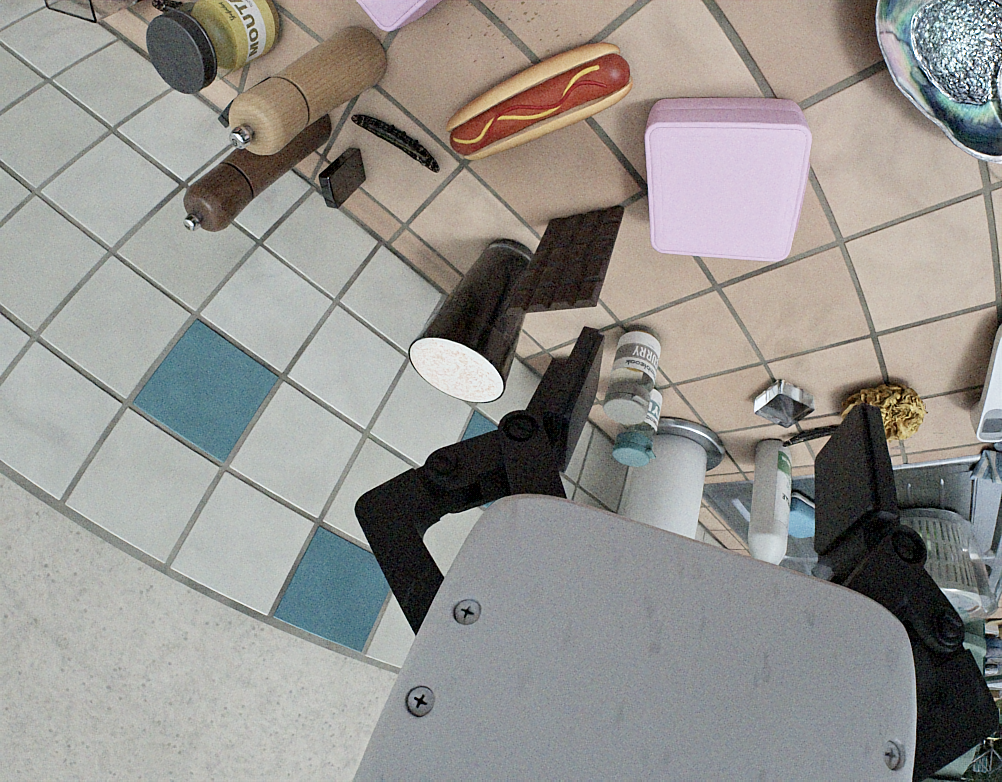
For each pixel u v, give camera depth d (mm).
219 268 360
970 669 59
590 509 87
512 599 75
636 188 311
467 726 60
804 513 556
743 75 209
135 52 321
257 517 347
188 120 354
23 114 253
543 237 353
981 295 228
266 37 268
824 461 117
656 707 57
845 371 359
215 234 362
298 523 367
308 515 375
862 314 302
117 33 309
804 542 694
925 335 283
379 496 111
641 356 409
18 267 252
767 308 347
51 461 254
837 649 59
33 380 253
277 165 319
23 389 247
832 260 280
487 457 113
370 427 428
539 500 90
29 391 250
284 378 385
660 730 55
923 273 245
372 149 368
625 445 461
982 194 180
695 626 66
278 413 375
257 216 389
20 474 239
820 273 295
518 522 87
